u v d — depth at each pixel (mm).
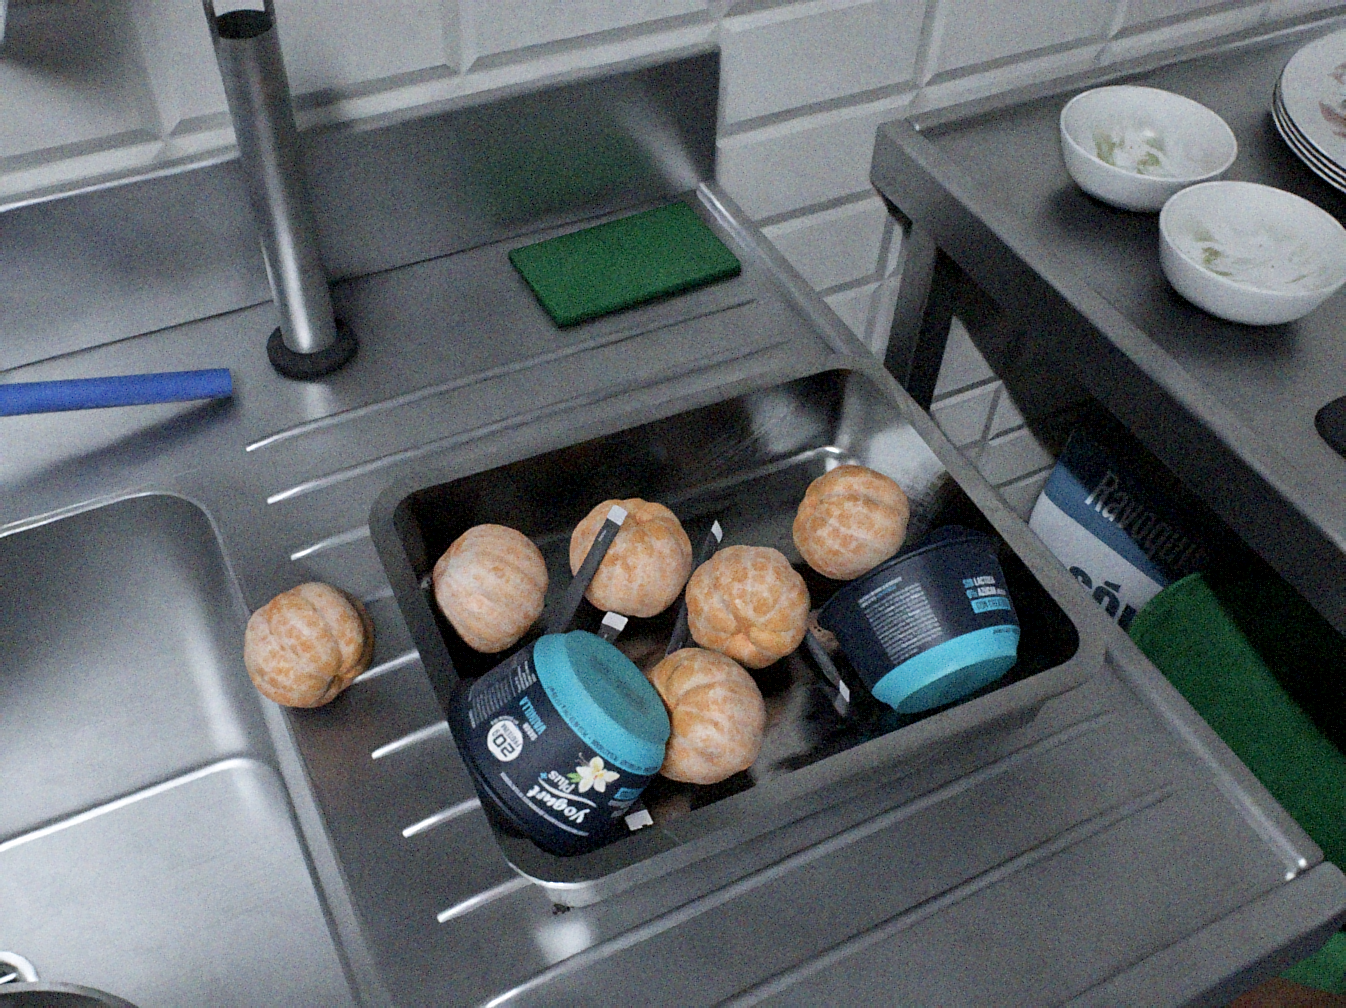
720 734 630
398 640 738
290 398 867
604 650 628
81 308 868
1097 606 761
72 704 898
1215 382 912
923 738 624
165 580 861
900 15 1042
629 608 717
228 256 892
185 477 817
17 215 805
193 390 843
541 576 700
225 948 911
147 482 812
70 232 828
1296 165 1103
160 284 882
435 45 876
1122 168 1079
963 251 1050
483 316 931
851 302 1255
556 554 776
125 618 868
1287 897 641
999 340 1411
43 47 763
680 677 641
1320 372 924
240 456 830
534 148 946
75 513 795
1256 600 1248
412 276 959
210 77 820
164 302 893
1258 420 888
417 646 649
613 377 893
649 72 947
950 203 1045
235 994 890
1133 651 739
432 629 656
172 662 915
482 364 897
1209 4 1200
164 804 984
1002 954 627
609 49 940
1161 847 668
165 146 838
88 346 890
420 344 908
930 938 631
